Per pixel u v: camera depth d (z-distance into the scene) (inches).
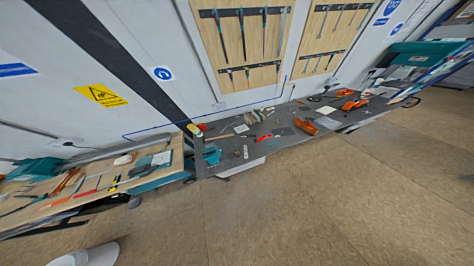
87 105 27.73
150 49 23.60
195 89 34.42
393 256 32.42
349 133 69.85
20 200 27.83
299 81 48.43
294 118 41.98
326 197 45.34
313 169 55.09
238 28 25.54
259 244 36.59
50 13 16.55
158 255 36.57
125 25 19.93
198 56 27.07
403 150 59.10
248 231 39.29
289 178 52.62
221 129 42.10
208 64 29.99
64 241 41.43
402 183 46.98
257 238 37.72
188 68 29.06
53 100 24.69
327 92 59.65
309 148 65.32
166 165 31.88
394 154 57.73
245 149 33.20
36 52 18.91
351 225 38.27
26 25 16.70
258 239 37.52
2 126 25.18
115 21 19.21
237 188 51.06
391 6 35.14
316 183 49.87
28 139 29.19
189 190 52.18
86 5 17.11
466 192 42.74
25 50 18.38
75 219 46.78
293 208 43.40
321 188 48.10
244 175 55.68
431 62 42.60
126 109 31.90
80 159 35.11
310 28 31.28
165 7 19.89
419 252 32.59
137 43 22.23
